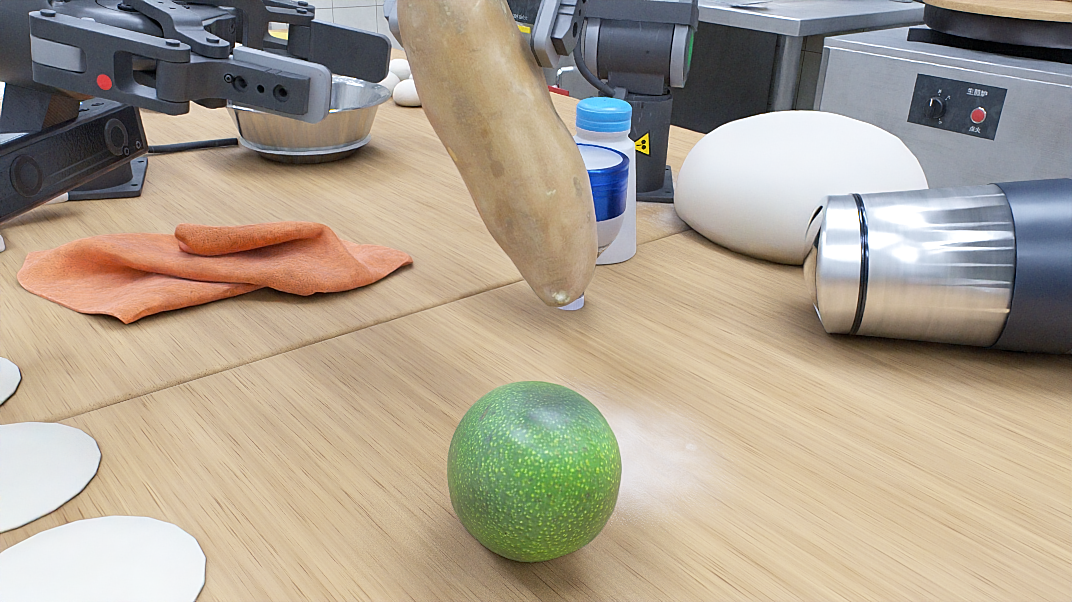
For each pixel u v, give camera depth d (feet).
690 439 1.409
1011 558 1.181
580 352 1.661
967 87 6.289
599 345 1.690
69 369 1.536
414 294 1.869
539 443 0.957
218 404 1.452
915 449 1.408
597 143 1.971
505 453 0.962
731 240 2.134
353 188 2.502
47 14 1.055
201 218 2.236
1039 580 1.145
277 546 1.148
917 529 1.228
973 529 1.233
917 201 1.632
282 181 2.535
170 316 1.734
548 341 1.697
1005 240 1.552
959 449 1.413
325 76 1.111
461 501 1.019
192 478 1.271
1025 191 1.599
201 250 1.841
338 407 1.456
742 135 2.205
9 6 1.151
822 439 1.423
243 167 2.643
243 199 2.380
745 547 1.180
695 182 2.215
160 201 2.340
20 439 1.332
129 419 1.403
